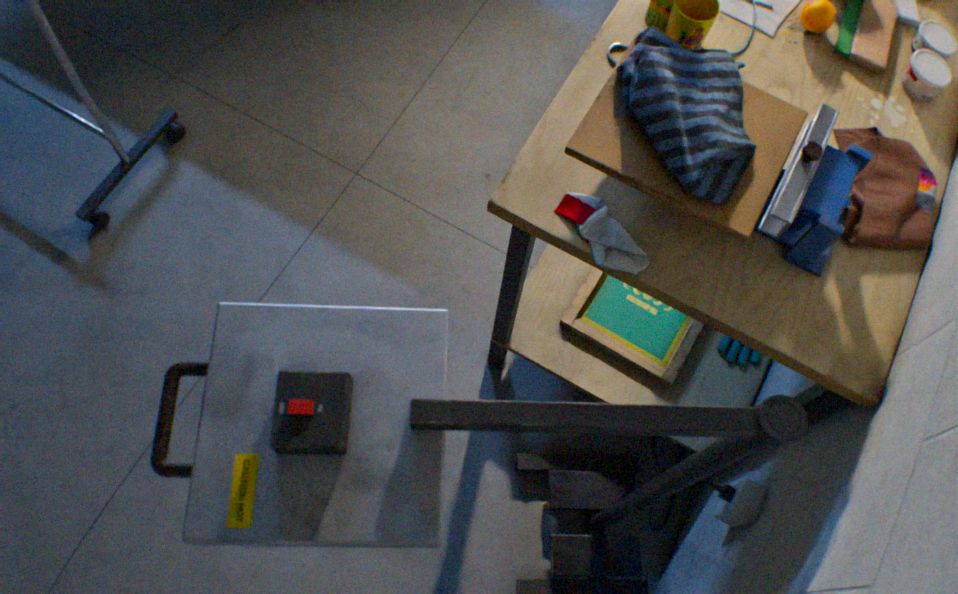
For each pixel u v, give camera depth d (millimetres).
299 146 2218
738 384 1825
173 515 1799
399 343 869
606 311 1877
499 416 812
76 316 1974
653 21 1341
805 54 1365
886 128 1313
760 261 1192
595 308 1878
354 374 851
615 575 1738
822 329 1153
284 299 2030
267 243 2091
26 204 2092
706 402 1802
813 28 1355
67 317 1972
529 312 1864
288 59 2337
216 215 2114
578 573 1734
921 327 1100
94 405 1887
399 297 2053
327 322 873
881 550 873
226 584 1748
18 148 2162
